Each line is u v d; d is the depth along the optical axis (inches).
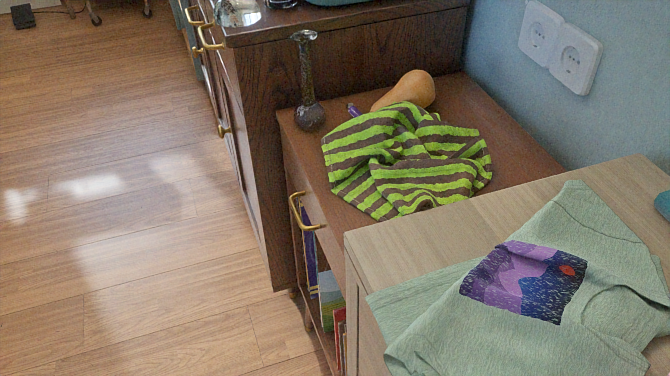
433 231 23.02
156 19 108.58
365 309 23.06
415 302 20.26
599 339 17.96
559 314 19.27
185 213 67.51
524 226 22.22
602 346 17.88
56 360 52.89
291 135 35.28
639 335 18.49
